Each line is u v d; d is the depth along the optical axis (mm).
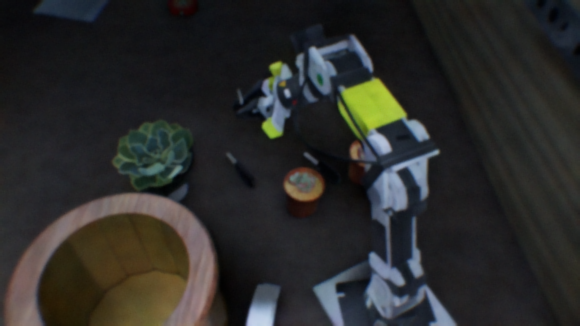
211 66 1331
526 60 944
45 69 1293
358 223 1014
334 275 934
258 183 1073
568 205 837
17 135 1136
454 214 1040
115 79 1279
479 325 882
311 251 966
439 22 1356
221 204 1032
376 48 1415
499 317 893
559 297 873
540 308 909
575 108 810
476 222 1029
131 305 866
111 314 854
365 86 673
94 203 740
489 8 1079
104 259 812
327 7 1546
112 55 1344
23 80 1261
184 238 706
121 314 854
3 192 1030
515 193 1001
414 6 1550
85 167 1082
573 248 829
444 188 1085
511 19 992
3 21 1423
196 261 683
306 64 717
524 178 966
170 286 892
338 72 677
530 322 890
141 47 1373
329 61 685
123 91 1250
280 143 1154
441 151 1158
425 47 1428
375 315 815
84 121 1175
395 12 1543
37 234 967
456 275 945
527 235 964
